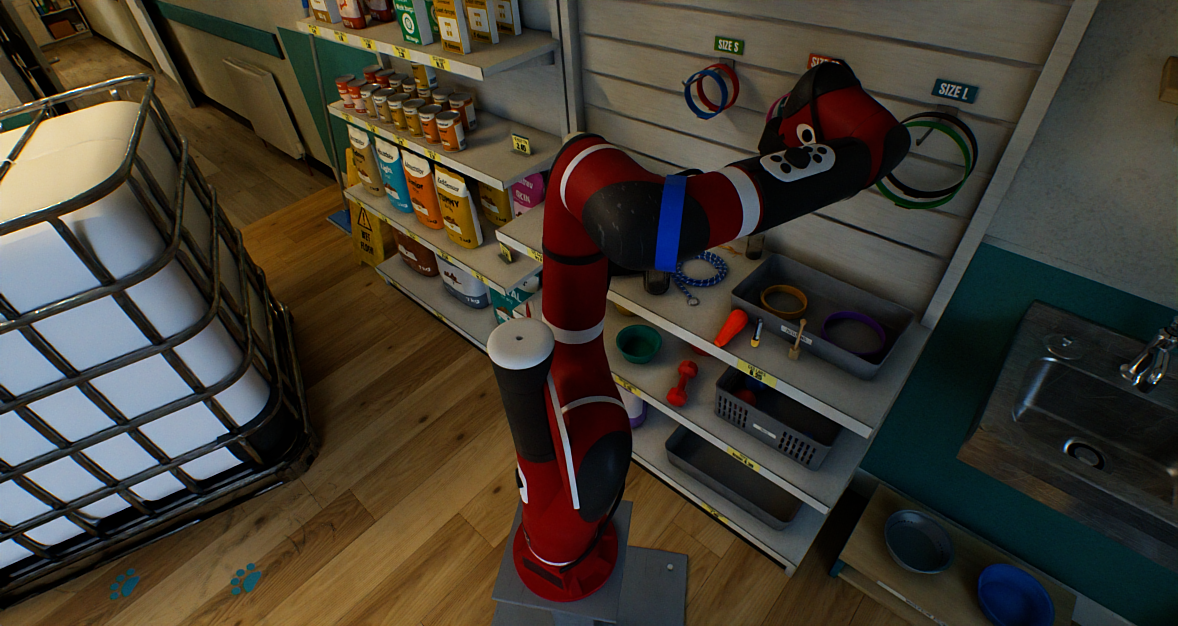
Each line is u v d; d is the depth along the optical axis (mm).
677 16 1203
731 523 1549
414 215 2094
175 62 5037
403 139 1782
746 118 1229
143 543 1707
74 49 7508
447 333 2392
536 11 1481
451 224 1867
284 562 1662
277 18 2790
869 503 1525
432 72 1793
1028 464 858
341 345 2379
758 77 1154
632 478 1812
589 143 664
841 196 684
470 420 2033
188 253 1497
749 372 1130
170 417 1516
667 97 1346
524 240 1503
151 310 1324
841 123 746
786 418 1385
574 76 1480
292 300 2640
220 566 1660
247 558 1676
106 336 1295
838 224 1218
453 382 2178
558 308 832
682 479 1658
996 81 867
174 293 1362
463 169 1619
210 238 1727
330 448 1976
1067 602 1285
